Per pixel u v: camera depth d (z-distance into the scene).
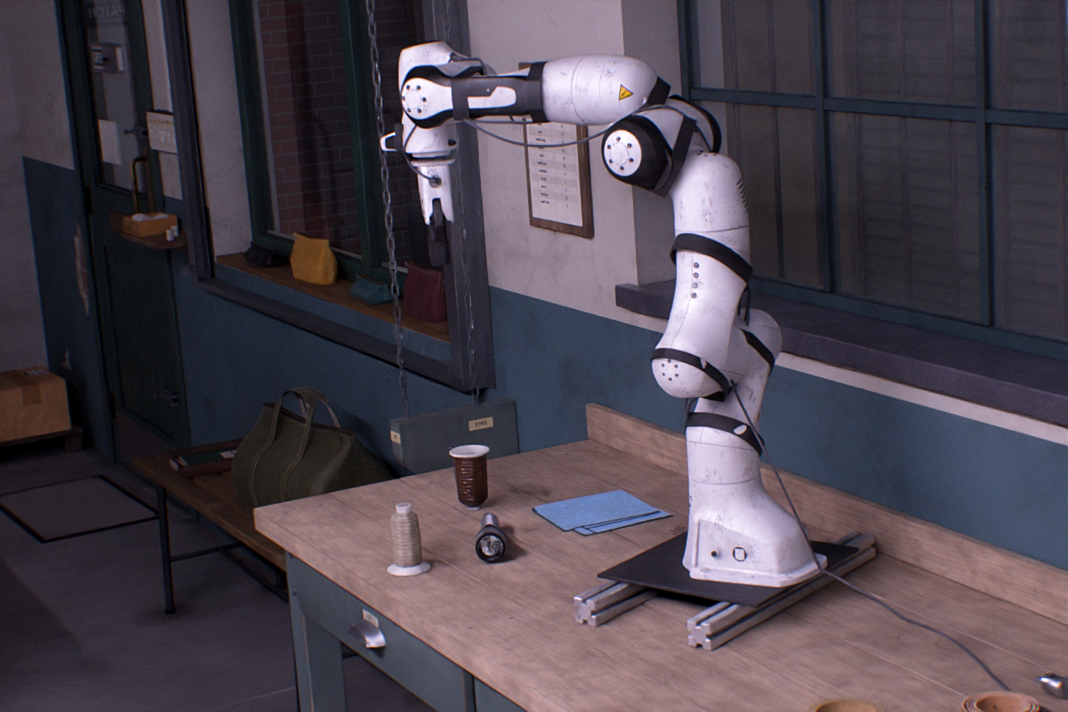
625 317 3.861
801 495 3.372
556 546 3.352
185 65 5.953
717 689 2.685
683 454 3.701
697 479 3.005
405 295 4.898
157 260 6.621
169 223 6.267
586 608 2.957
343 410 5.304
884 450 3.182
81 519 6.794
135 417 7.190
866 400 3.203
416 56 3.208
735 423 2.975
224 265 5.996
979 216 3.071
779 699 2.636
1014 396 2.834
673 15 3.741
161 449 6.948
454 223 4.359
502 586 3.168
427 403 4.793
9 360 8.184
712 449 2.976
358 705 4.985
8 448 7.883
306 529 3.552
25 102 7.879
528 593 3.126
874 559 3.171
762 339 2.992
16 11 7.768
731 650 2.827
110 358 7.366
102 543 6.516
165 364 6.772
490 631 2.969
